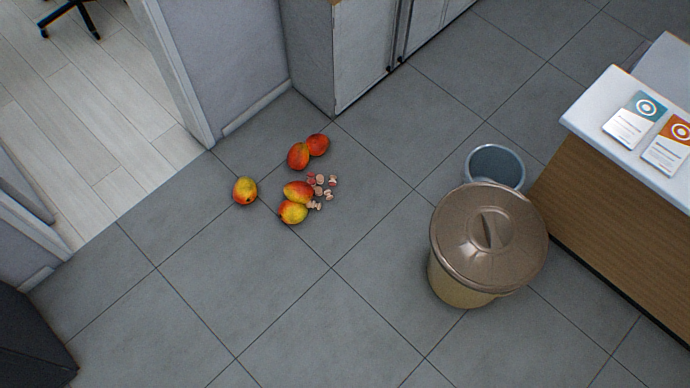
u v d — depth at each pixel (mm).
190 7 2074
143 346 2355
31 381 1984
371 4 2327
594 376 2306
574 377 2305
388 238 2593
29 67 3057
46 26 3199
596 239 2284
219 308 2434
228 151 2808
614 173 1941
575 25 3222
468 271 1979
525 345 2366
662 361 2335
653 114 1587
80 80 3015
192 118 2568
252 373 2307
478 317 2422
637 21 3242
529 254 2001
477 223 2051
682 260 1975
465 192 2130
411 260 2543
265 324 2403
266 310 2431
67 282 2483
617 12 3274
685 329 2235
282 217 2553
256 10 2375
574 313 2431
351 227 2617
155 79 3019
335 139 2845
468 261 1986
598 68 3073
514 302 2453
